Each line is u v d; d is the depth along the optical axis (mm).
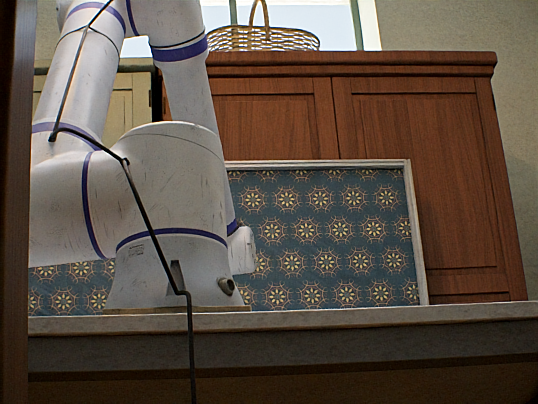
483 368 1653
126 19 1981
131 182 1358
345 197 2904
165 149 1485
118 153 1512
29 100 322
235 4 4163
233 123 3074
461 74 3210
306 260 2816
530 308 1418
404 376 1656
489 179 3087
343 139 3084
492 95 3192
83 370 1325
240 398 1711
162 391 1636
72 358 1330
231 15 4140
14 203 280
